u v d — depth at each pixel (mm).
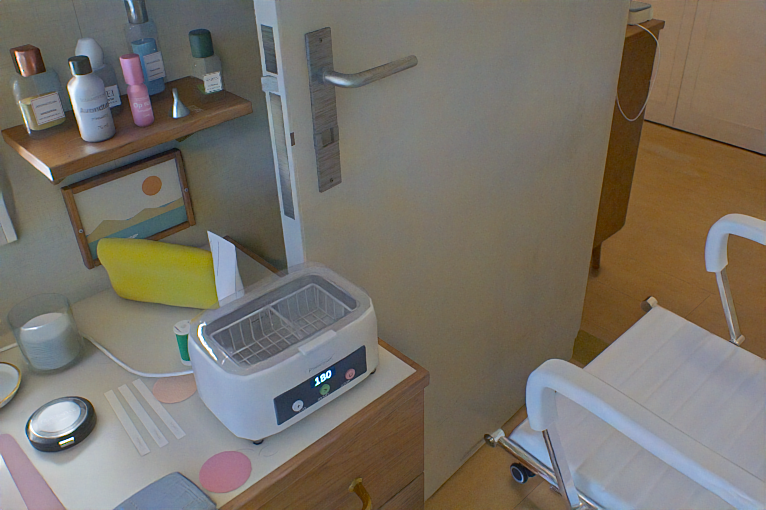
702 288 2225
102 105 791
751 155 2989
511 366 1670
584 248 1745
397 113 1029
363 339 796
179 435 777
